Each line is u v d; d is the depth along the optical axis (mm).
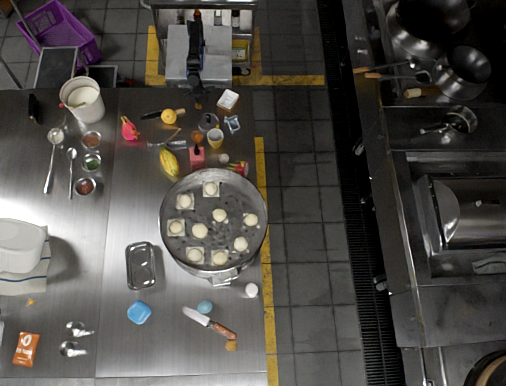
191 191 2017
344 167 3301
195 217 1968
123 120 2178
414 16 2700
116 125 2299
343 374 2620
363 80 2815
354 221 3011
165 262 2027
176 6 2675
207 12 3047
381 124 2517
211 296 1979
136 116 2327
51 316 1905
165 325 1919
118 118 2315
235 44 3088
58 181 2155
